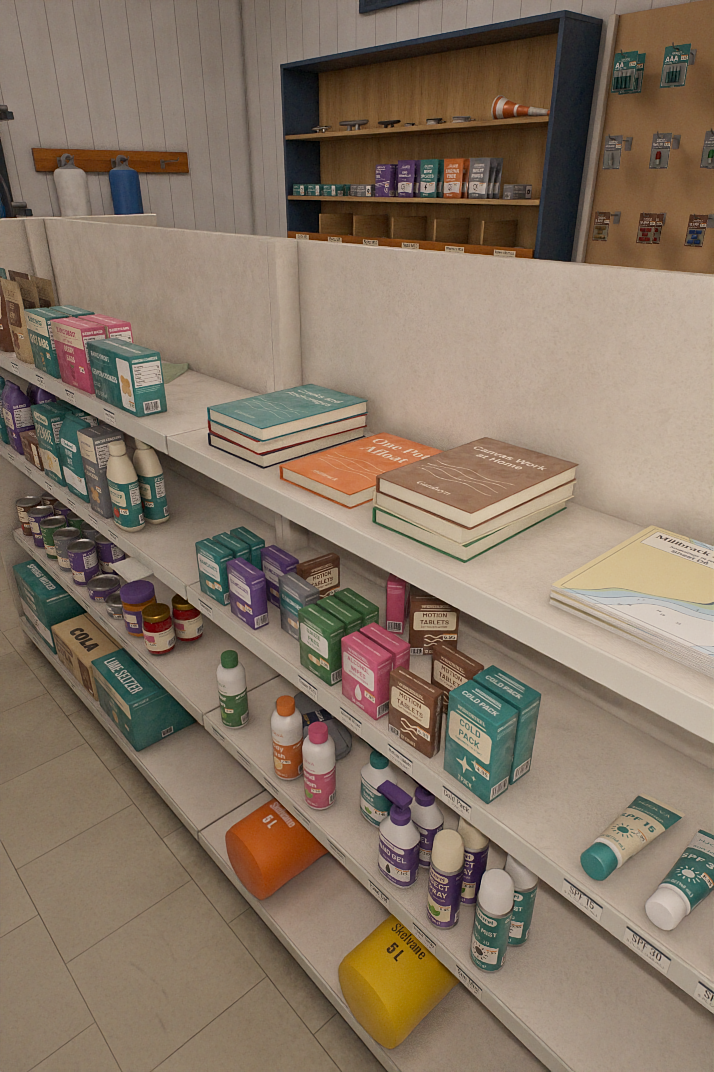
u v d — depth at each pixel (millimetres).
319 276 1199
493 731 815
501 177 2924
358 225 3347
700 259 2437
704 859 772
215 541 1292
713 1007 676
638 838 791
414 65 3072
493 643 1157
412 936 1225
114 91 3520
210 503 1684
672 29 2286
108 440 1544
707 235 2397
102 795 1879
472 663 952
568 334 882
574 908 1088
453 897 1025
